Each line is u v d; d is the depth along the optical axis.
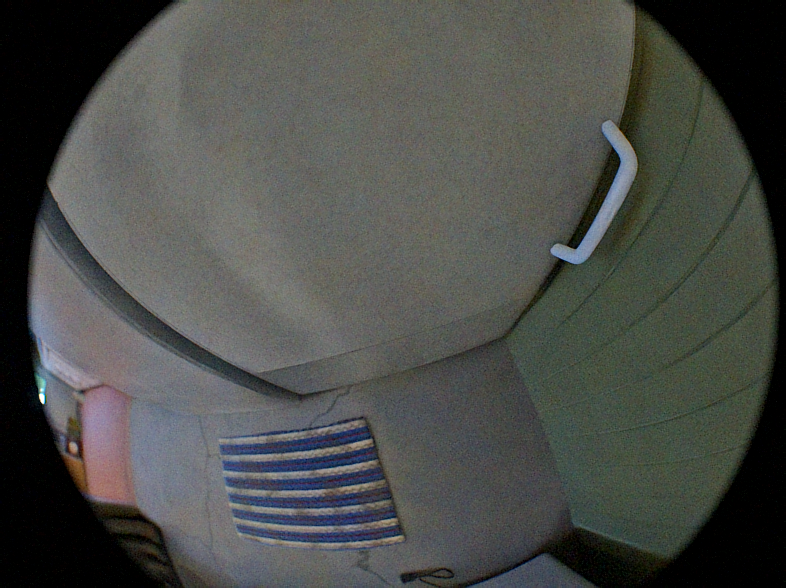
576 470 0.305
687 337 0.094
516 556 0.233
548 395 0.442
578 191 0.161
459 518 0.353
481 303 0.304
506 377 0.577
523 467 0.413
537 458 0.419
